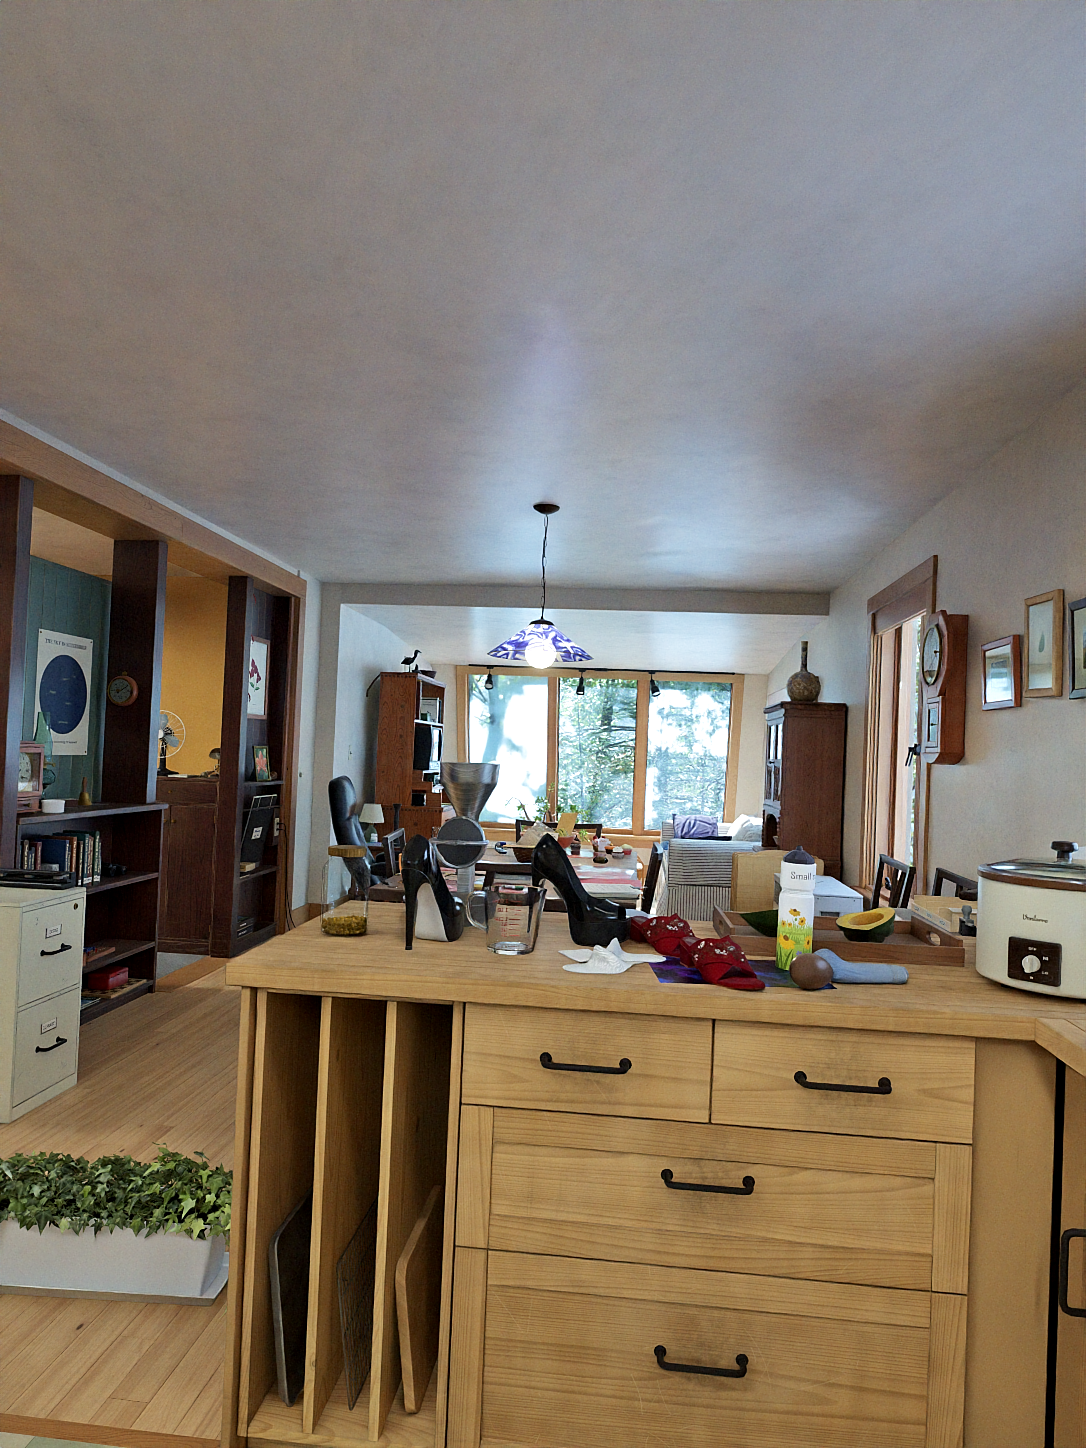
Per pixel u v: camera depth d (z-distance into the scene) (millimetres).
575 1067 1515
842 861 5778
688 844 7230
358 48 1582
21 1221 2158
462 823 2157
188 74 1661
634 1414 1538
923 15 1463
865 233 2072
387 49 1582
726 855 7175
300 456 3862
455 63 1608
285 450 3790
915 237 2079
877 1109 1504
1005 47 1521
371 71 1635
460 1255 1567
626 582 6379
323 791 6827
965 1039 1493
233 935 5611
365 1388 1728
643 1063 1544
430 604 6780
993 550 3466
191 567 5417
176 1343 2020
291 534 5323
